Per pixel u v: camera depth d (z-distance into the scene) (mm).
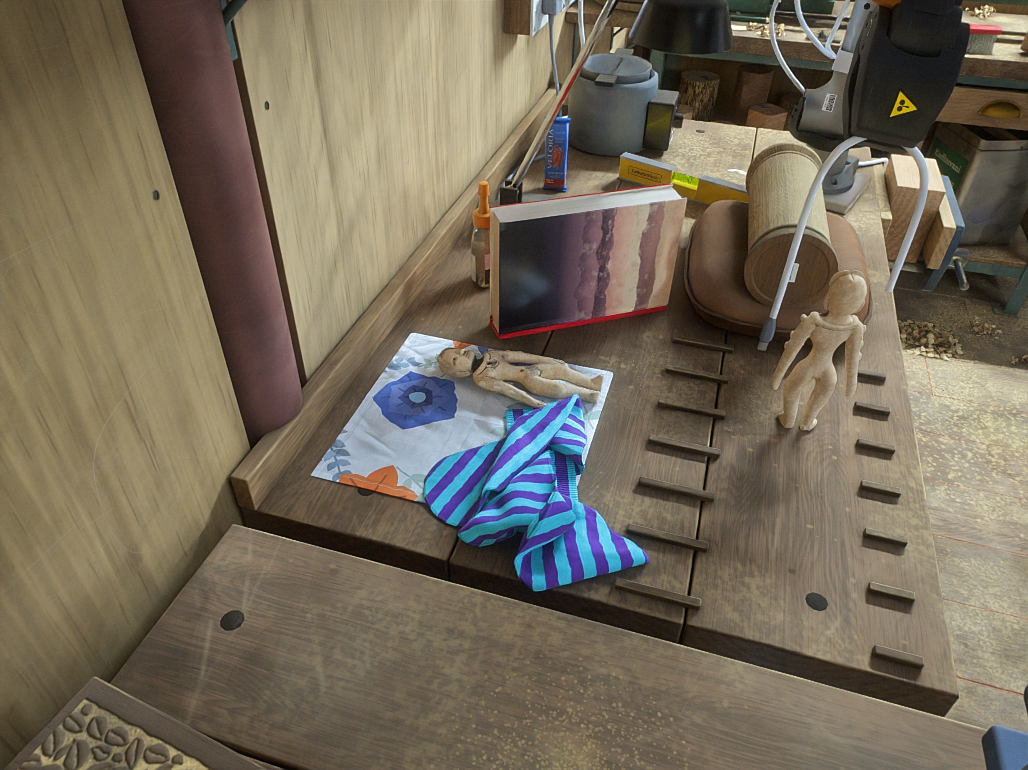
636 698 525
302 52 639
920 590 624
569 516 631
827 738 507
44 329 442
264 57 590
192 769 406
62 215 438
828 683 587
